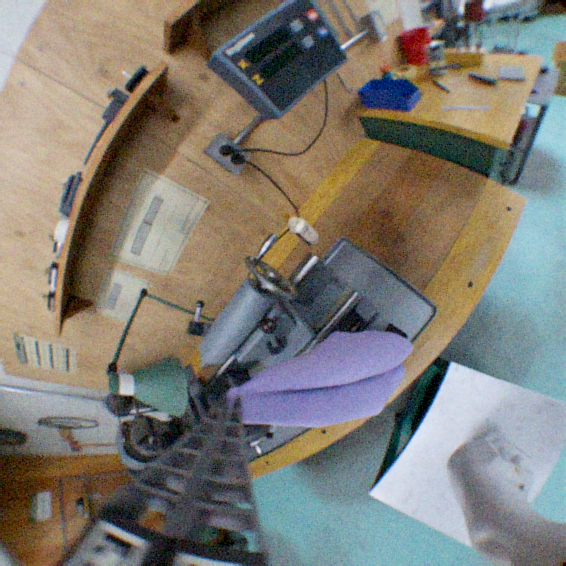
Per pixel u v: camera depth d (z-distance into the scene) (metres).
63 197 0.232
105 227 0.387
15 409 0.360
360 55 0.361
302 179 0.633
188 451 0.053
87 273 0.413
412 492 0.247
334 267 0.554
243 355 0.308
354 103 0.502
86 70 0.134
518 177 0.573
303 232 0.561
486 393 0.245
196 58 0.240
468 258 0.325
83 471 0.838
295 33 0.177
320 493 0.905
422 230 0.416
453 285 0.340
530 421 0.144
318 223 0.638
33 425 0.471
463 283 0.324
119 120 0.197
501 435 0.180
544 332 0.426
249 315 0.268
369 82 0.421
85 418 0.731
